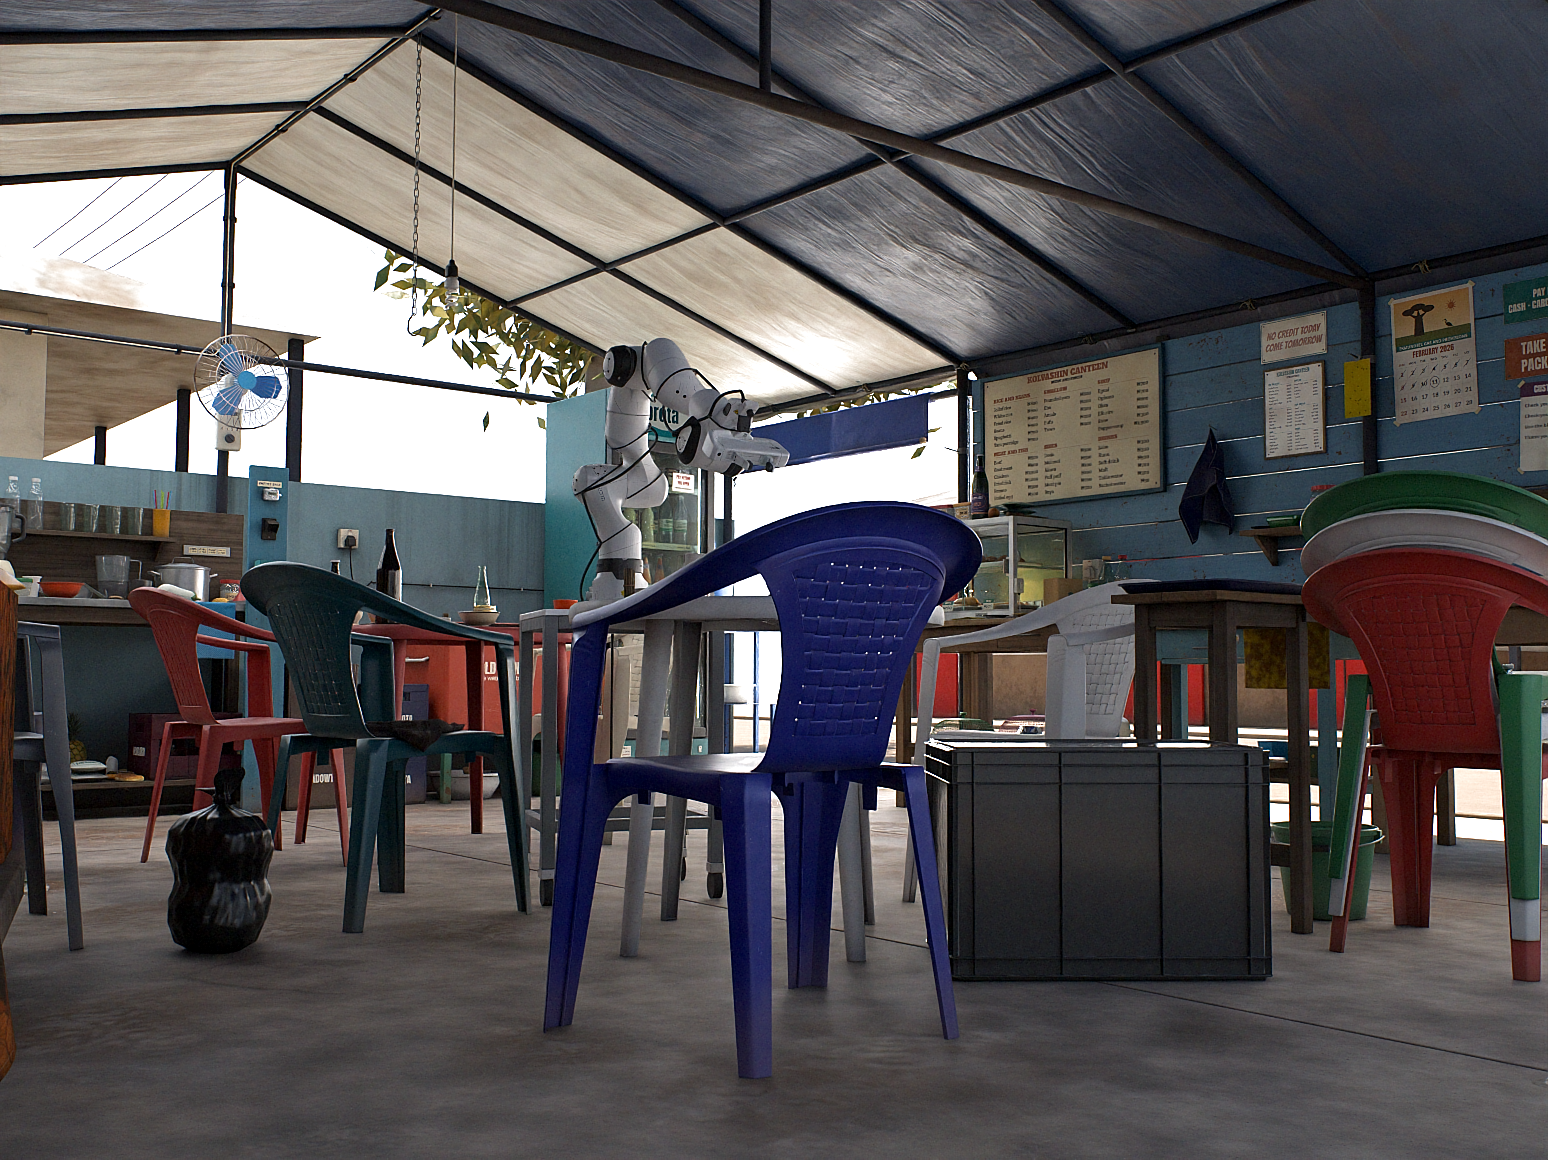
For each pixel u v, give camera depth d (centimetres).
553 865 367.1
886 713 235.9
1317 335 570.1
